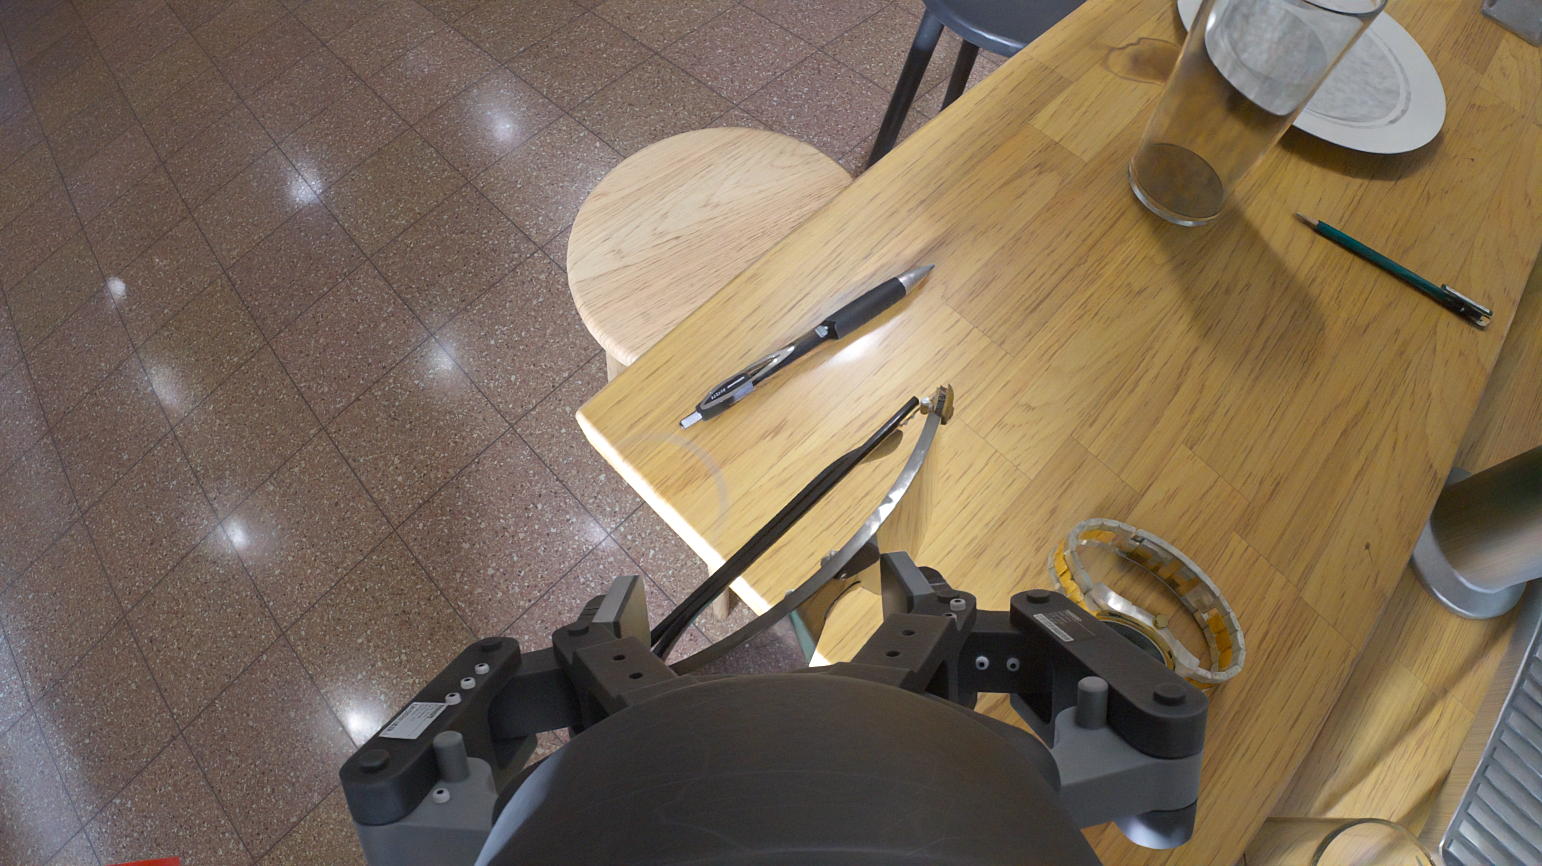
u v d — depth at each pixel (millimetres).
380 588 1360
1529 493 357
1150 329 342
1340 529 299
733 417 329
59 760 1209
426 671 1296
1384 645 415
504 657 147
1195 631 284
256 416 1519
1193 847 250
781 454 321
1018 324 344
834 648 288
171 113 1973
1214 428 321
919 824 52
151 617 1335
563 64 1927
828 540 306
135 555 1390
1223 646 270
